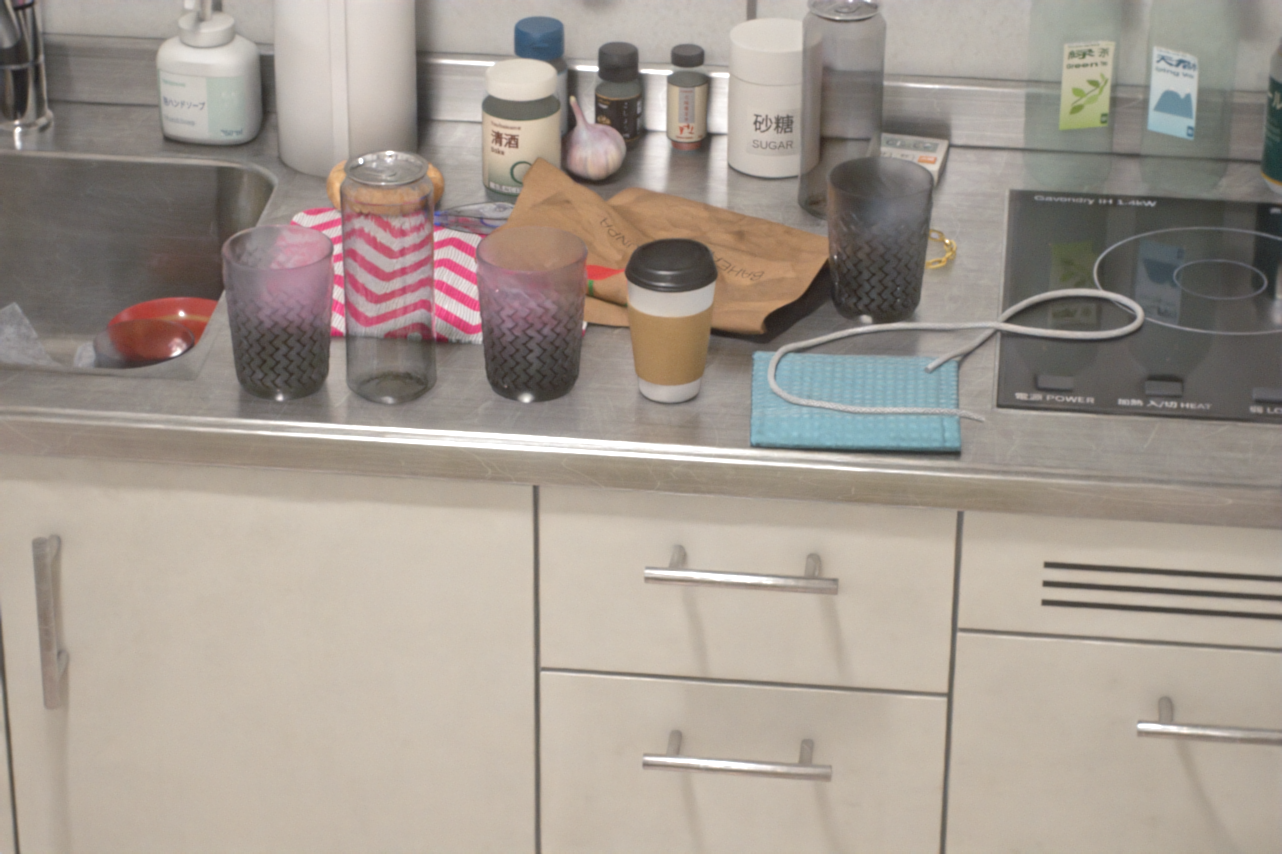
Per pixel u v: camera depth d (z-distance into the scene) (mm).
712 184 3048
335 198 2975
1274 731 2632
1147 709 2681
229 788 2804
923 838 2752
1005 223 2976
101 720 2790
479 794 2780
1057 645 2667
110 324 3076
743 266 2862
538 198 2935
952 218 2990
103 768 2809
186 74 3084
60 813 2832
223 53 3080
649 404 2696
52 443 2678
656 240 2687
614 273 2827
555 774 2765
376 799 2793
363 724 2765
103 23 3177
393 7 3008
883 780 2734
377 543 2695
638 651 2710
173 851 2835
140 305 3110
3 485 2710
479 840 2798
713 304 2675
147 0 3163
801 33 3043
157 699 2776
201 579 2726
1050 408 2685
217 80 3081
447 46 3149
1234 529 2609
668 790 2759
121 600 2742
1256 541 2611
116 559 2727
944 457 2625
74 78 3185
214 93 3086
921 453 2630
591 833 2784
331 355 2764
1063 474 2603
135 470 2692
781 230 2963
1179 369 2741
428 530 2685
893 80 3102
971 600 2659
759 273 2850
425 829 2800
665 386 2687
